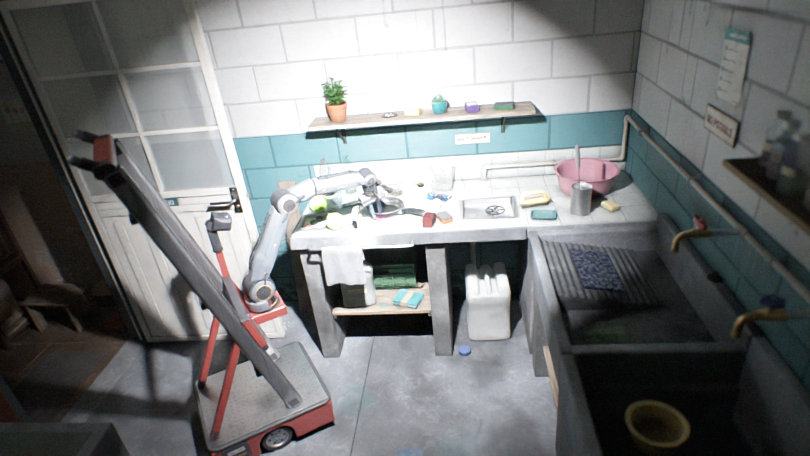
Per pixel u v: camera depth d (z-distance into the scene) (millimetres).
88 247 3552
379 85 2837
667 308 2032
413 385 2806
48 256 3619
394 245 2535
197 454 2549
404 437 2512
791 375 1461
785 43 1452
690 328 1920
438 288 2753
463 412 2609
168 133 2639
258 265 2315
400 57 2755
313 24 2710
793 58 1421
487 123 2890
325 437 2561
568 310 2083
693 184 1985
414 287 3052
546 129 2878
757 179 1384
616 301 2045
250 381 2687
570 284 2120
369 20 2677
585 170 2862
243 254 2974
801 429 1385
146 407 2865
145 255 3032
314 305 2881
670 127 2278
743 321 1313
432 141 2969
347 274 2619
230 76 2882
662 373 1720
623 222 2438
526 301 2942
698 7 1963
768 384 1530
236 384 2677
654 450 1463
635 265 2282
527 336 2977
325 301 2861
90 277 3679
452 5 2609
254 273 2329
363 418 2641
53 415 2879
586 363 1727
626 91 2740
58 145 2762
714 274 1867
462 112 2740
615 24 2586
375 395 2771
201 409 2550
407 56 2749
